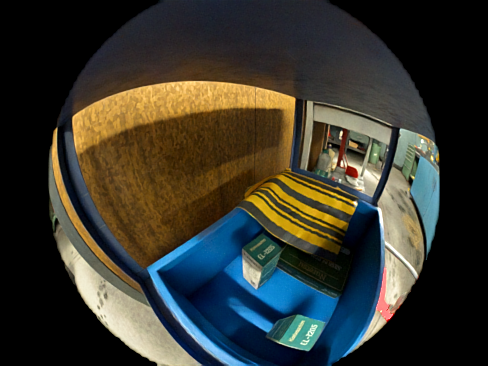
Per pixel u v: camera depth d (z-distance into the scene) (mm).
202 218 376
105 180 149
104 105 105
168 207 280
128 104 142
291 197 274
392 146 263
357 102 189
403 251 429
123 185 183
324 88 174
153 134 204
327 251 216
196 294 193
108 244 129
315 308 154
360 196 431
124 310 276
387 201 1045
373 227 183
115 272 174
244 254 179
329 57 58
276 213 248
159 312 138
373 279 91
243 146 411
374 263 114
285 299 184
